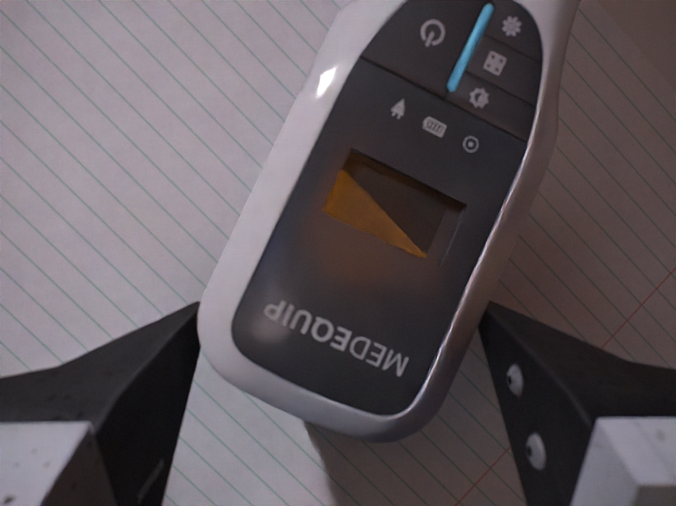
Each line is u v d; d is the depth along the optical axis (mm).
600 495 70
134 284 161
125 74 161
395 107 113
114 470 79
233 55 165
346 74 112
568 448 80
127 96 161
